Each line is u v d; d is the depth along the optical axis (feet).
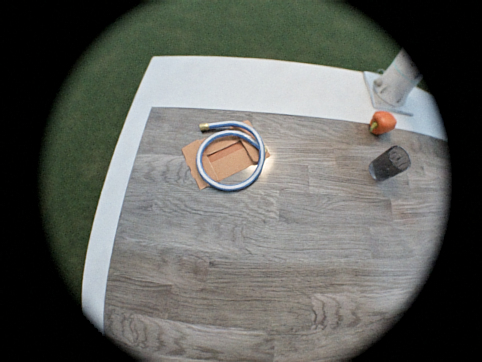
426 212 1.680
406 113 2.078
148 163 1.796
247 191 1.721
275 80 2.204
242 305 1.404
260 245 1.564
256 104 2.068
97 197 4.456
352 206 1.693
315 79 2.235
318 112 2.054
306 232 1.607
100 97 5.591
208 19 7.137
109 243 1.532
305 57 6.354
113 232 1.566
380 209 1.687
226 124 1.857
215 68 2.257
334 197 1.719
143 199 1.674
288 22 7.176
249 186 1.738
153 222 1.606
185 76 2.204
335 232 1.610
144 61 6.168
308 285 1.461
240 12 7.380
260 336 1.325
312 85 2.196
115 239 1.544
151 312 1.360
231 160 1.804
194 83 2.163
